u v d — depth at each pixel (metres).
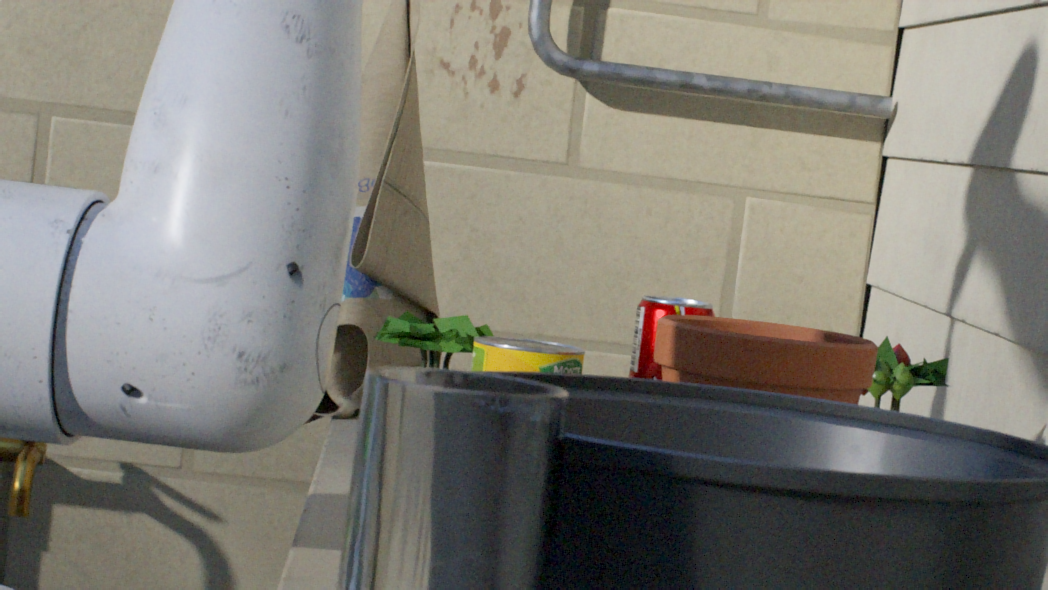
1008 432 2.292
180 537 3.002
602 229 3.031
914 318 2.791
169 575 3.005
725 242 3.051
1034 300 2.245
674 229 3.042
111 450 2.986
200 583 3.010
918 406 2.695
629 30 3.015
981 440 1.215
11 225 1.325
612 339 3.044
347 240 1.386
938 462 1.223
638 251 3.039
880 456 1.241
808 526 0.989
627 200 3.032
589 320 3.038
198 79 1.350
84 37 2.943
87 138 2.953
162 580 3.004
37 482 2.978
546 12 2.951
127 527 2.994
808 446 1.255
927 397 2.657
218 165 1.333
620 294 3.040
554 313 3.033
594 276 3.035
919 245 2.790
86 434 1.362
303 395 1.352
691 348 1.693
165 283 1.320
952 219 2.641
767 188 3.050
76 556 2.990
